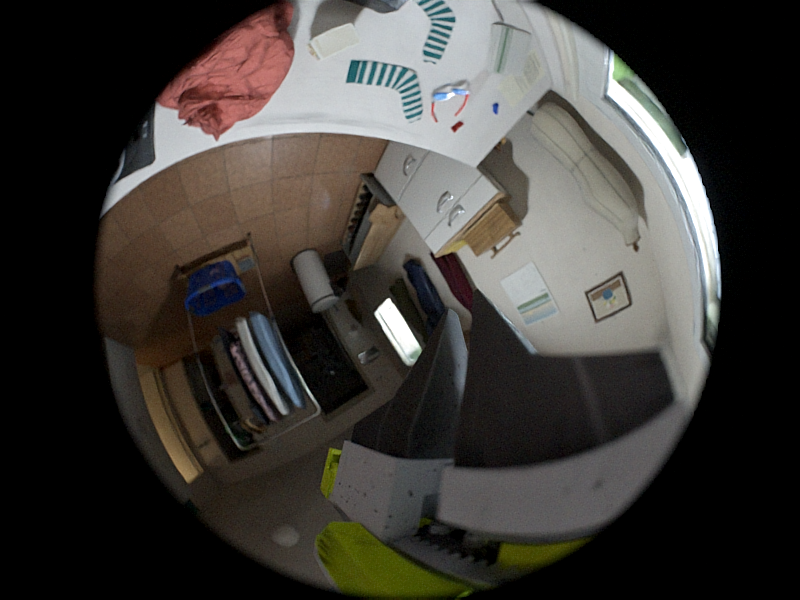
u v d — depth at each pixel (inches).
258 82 2.20
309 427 80.01
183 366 45.44
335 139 35.24
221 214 29.15
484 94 10.84
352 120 10.07
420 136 15.23
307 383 183.80
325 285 70.74
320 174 43.66
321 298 67.49
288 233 56.80
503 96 11.24
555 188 26.58
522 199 33.87
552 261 33.64
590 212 22.22
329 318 120.95
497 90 10.24
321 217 61.51
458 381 2.15
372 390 111.47
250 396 28.32
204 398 54.70
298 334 188.13
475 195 33.35
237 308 68.44
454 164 33.37
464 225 38.64
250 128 5.47
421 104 10.88
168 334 30.71
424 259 66.32
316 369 194.04
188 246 24.91
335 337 142.08
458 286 52.47
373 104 9.35
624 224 11.94
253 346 31.23
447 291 63.52
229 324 72.55
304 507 21.82
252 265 47.48
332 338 150.59
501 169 34.20
